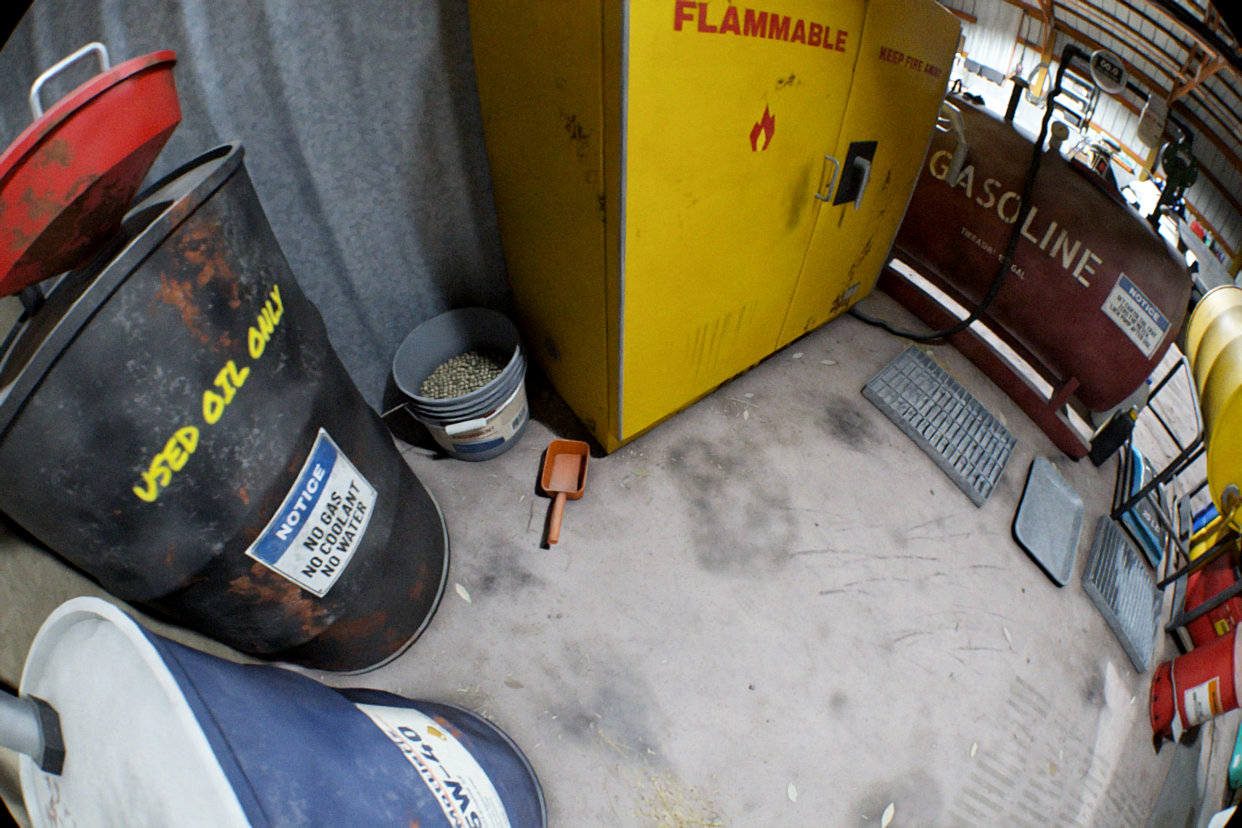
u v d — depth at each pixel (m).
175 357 0.254
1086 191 0.709
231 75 0.380
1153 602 0.669
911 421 1.133
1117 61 0.373
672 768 0.682
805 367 1.305
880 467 1.089
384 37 0.517
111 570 0.239
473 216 0.920
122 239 0.196
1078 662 0.672
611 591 0.906
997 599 0.835
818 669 0.790
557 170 0.616
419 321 1.037
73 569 0.272
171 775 0.106
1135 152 2.683
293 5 0.361
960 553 0.924
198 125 0.396
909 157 0.886
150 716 0.125
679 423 1.171
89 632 0.140
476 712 0.738
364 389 1.058
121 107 0.103
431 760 0.373
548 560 0.945
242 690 0.209
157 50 0.233
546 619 0.866
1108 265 0.697
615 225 0.572
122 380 0.202
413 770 0.308
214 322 0.295
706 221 0.654
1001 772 0.557
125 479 0.223
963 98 0.975
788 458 1.107
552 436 1.143
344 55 0.498
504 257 1.066
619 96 0.419
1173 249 0.527
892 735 0.679
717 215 0.658
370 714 0.370
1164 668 0.503
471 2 0.525
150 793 0.090
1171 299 0.536
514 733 0.718
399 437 1.134
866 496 1.037
